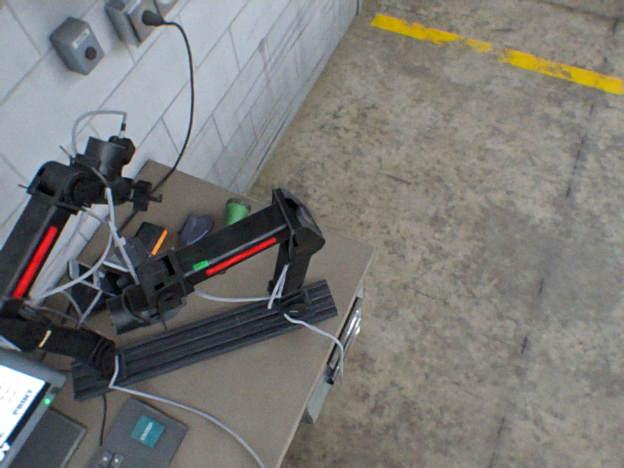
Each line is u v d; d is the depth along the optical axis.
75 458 1.115
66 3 1.031
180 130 1.589
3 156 1.025
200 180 1.438
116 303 0.813
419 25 2.735
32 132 1.069
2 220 1.080
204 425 1.133
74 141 0.889
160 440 1.109
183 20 1.402
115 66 1.224
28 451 1.109
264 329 1.198
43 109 1.074
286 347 1.205
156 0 1.185
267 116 2.175
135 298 0.816
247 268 1.305
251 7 1.717
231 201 1.328
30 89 1.026
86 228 1.343
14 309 0.784
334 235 1.336
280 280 0.942
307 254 0.890
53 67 1.058
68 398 1.175
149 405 1.159
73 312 1.273
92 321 1.259
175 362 1.167
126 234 1.369
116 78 1.242
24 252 0.773
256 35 1.822
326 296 1.228
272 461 1.092
